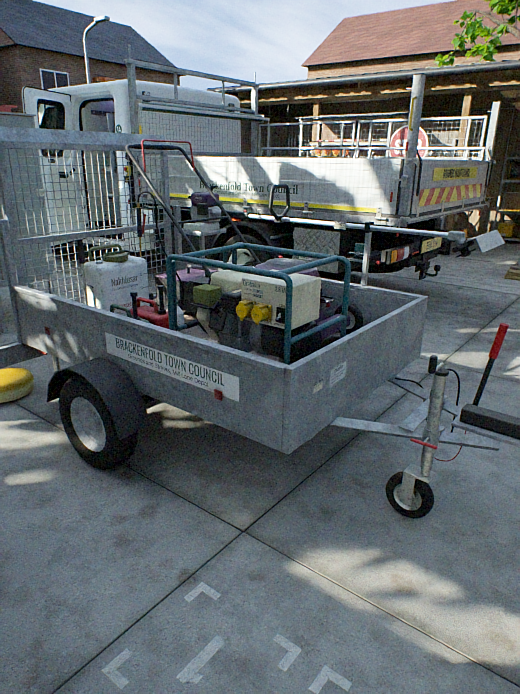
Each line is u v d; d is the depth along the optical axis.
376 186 3.910
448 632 1.592
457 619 1.637
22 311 2.746
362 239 4.629
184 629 1.590
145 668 1.467
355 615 1.647
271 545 1.940
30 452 2.527
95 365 2.264
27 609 1.653
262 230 4.737
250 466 2.436
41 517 2.074
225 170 4.777
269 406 1.795
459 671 1.470
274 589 1.742
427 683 1.435
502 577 1.805
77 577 1.781
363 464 2.464
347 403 2.111
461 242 2.438
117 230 3.226
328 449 2.588
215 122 6.574
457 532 2.021
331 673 1.459
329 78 7.876
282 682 1.433
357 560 1.873
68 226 6.063
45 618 1.621
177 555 1.885
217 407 1.970
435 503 2.190
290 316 1.804
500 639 1.571
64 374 2.395
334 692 1.408
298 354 2.024
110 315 2.232
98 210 6.557
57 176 5.785
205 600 1.695
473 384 3.364
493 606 1.687
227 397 1.918
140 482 2.305
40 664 1.474
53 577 1.779
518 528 2.048
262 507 2.151
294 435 1.807
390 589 1.748
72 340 2.506
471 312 4.968
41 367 3.543
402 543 1.959
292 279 1.935
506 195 9.341
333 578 1.791
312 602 1.693
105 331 2.304
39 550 1.900
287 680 1.439
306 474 2.380
